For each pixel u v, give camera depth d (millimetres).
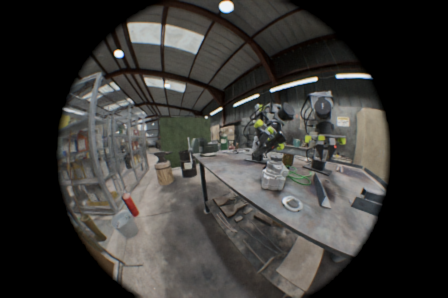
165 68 2477
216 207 880
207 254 463
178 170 2587
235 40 1342
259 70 2389
